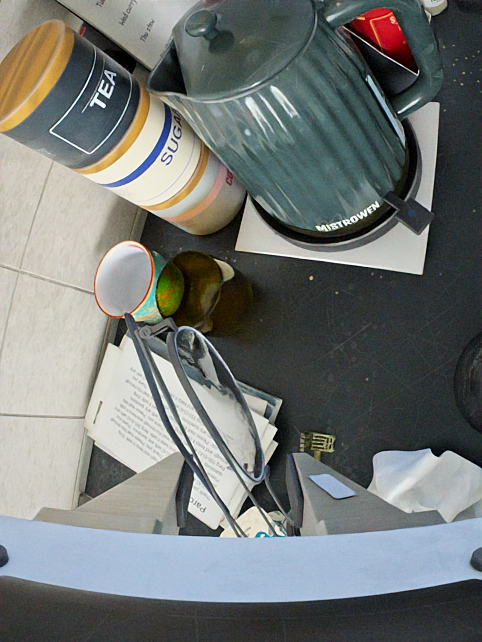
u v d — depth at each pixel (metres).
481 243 0.417
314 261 0.495
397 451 0.419
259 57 0.266
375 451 0.436
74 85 0.307
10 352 0.469
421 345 0.432
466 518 0.350
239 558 0.071
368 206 0.418
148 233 0.604
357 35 0.412
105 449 0.570
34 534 0.073
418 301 0.439
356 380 0.456
